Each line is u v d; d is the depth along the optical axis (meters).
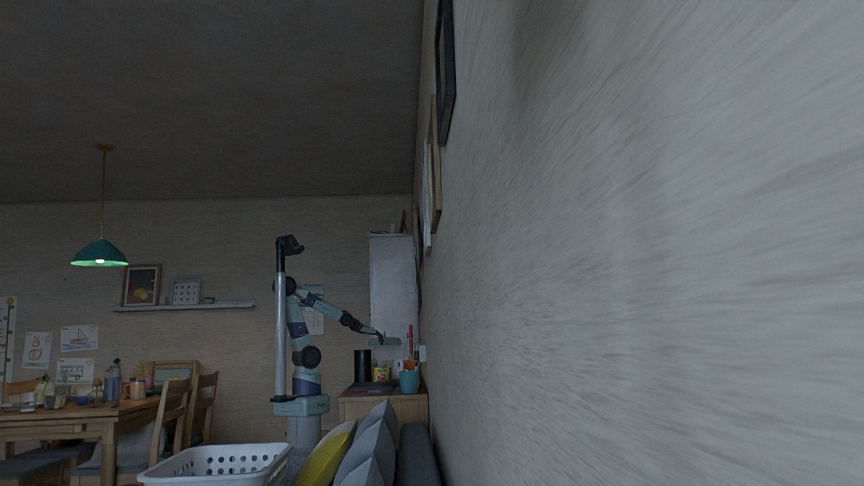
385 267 4.584
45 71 2.902
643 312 0.281
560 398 0.436
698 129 0.225
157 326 5.388
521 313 0.572
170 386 3.426
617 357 0.317
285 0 2.347
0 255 5.428
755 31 0.189
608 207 0.324
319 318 5.438
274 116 3.566
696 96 0.226
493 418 0.776
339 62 2.889
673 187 0.247
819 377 0.164
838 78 0.154
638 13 0.278
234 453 2.376
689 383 0.238
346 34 2.624
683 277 0.240
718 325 0.215
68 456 3.809
